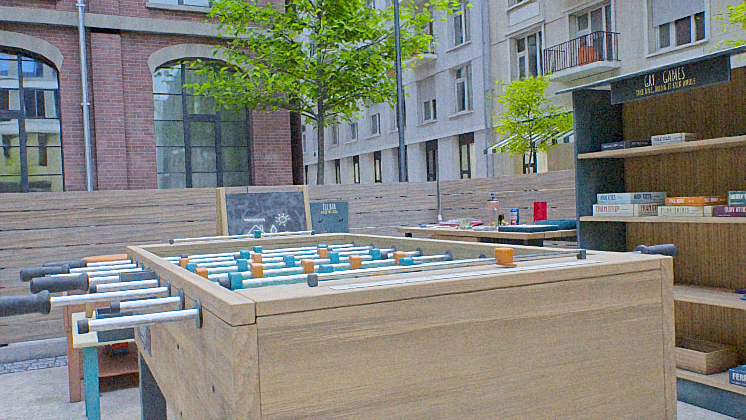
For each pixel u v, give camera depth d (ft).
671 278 3.449
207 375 2.896
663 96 10.969
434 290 2.802
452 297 2.843
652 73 9.761
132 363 11.961
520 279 3.007
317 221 17.066
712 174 10.207
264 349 2.470
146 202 15.292
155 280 4.298
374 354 2.676
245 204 13.871
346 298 2.619
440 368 2.817
